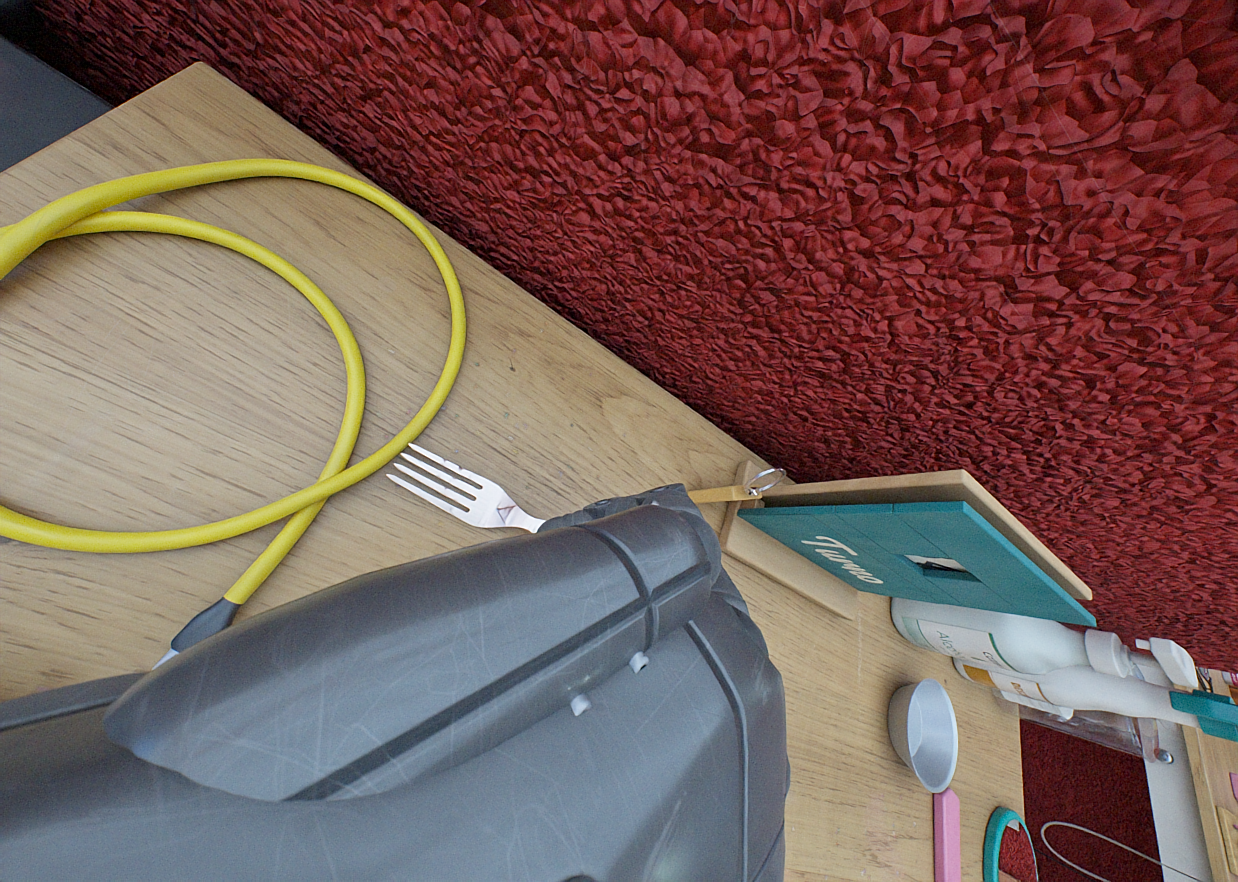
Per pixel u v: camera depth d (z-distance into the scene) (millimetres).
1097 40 111
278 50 205
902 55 127
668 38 144
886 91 135
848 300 209
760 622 324
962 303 188
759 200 182
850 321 220
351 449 203
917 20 120
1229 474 215
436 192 250
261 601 180
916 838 364
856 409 281
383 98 207
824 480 387
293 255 214
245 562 180
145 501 168
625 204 208
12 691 143
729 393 320
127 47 240
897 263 183
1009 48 118
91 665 152
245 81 230
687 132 168
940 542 227
